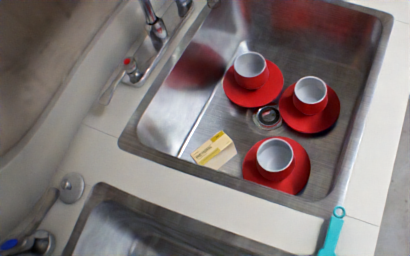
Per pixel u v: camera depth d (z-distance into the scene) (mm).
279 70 877
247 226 533
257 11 856
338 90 880
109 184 552
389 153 602
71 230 510
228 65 899
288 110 825
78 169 560
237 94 840
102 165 567
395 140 615
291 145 781
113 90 589
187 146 788
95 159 571
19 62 454
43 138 507
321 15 804
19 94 466
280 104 830
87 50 571
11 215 493
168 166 572
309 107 769
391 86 670
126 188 551
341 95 873
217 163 745
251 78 787
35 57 471
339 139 814
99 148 581
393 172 1560
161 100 658
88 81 591
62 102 533
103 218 563
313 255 517
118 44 646
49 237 488
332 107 835
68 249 493
